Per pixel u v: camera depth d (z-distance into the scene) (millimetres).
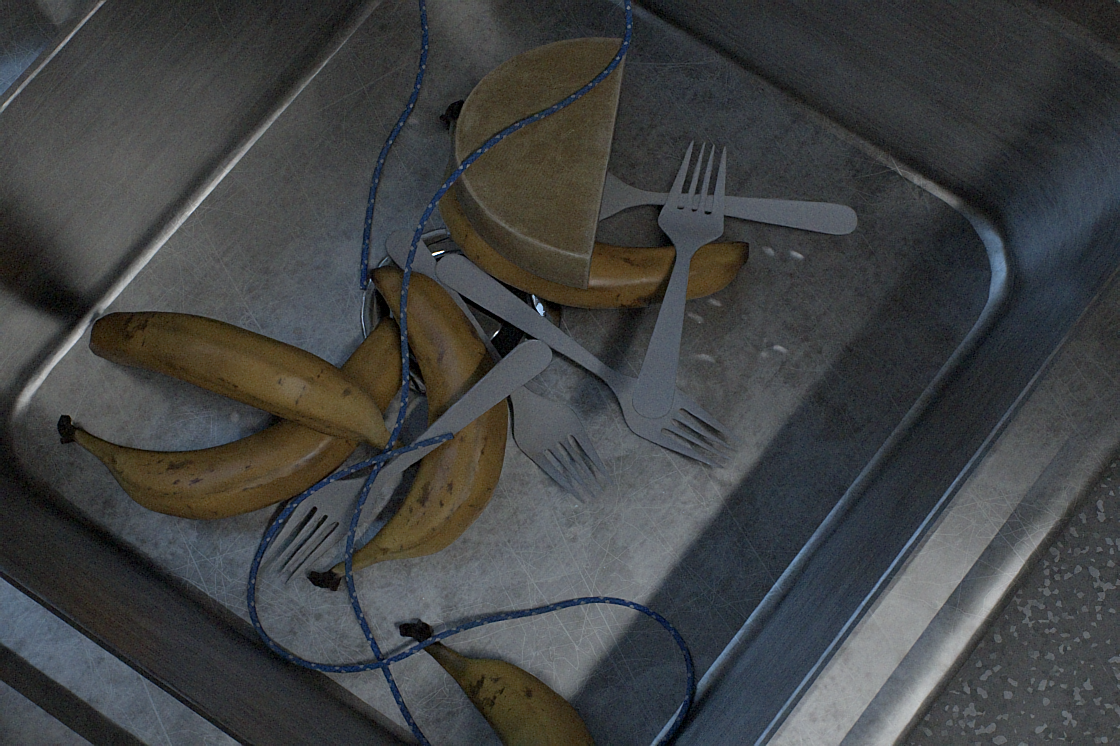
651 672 686
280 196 734
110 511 702
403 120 739
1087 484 538
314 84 746
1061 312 591
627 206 727
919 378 714
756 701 574
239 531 700
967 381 668
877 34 653
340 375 654
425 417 710
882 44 658
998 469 541
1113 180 617
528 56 715
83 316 719
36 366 714
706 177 726
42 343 708
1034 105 631
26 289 667
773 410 711
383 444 680
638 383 652
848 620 533
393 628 690
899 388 713
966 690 527
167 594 672
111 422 711
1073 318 562
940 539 536
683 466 705
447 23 753
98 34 594
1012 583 531
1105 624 531
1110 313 553
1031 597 534
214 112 704
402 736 679
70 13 580
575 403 712
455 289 714
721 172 726
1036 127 644
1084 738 523
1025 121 645
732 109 743
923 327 719
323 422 651
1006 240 723
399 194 734
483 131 689
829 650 530
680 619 690
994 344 675
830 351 717
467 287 715
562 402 712
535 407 706
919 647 527
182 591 691
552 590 694
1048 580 535
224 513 679
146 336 657
